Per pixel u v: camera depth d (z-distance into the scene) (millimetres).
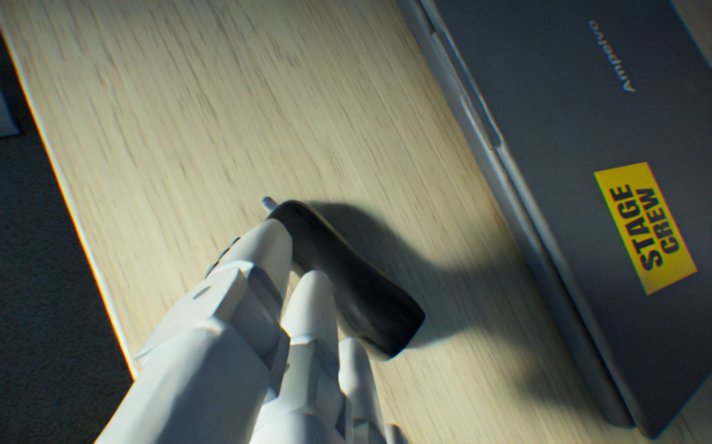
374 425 71
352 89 164
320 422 50
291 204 118
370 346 113
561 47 190
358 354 91
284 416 50
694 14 330
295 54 158
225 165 133
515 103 164
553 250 149
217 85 141
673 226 180
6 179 721
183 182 126
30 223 715
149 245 117
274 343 51
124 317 109
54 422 645
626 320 150
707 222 193
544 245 158
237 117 140
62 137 116
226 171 133
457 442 135
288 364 61
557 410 155
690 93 228
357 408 73
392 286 119
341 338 130
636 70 212
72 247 729
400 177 160
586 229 157
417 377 137
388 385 132
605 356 144
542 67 179
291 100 151
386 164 159
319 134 151
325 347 69
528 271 171
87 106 122
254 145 139
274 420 51
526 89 169
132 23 136
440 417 135
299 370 58
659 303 161
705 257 183
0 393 631
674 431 176
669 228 179
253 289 53
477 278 159
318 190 144
